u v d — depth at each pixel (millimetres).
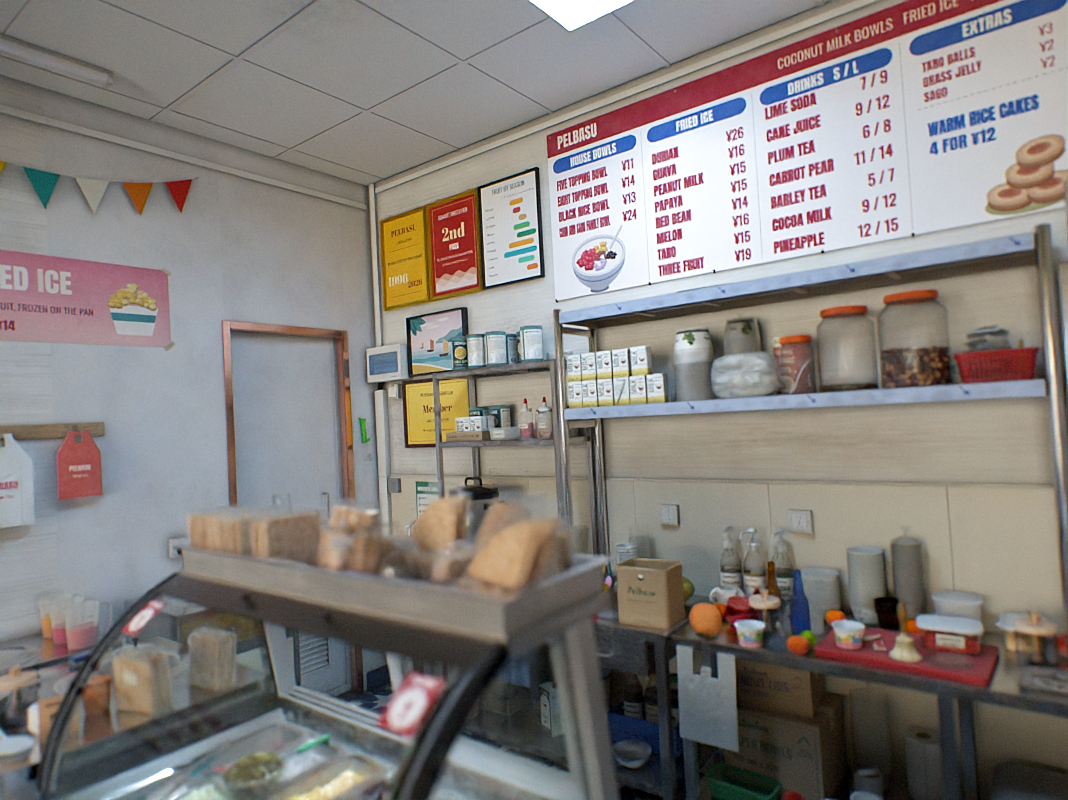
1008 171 2126
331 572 1402
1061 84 2044
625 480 2985
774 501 2586
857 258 2406
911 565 2205
